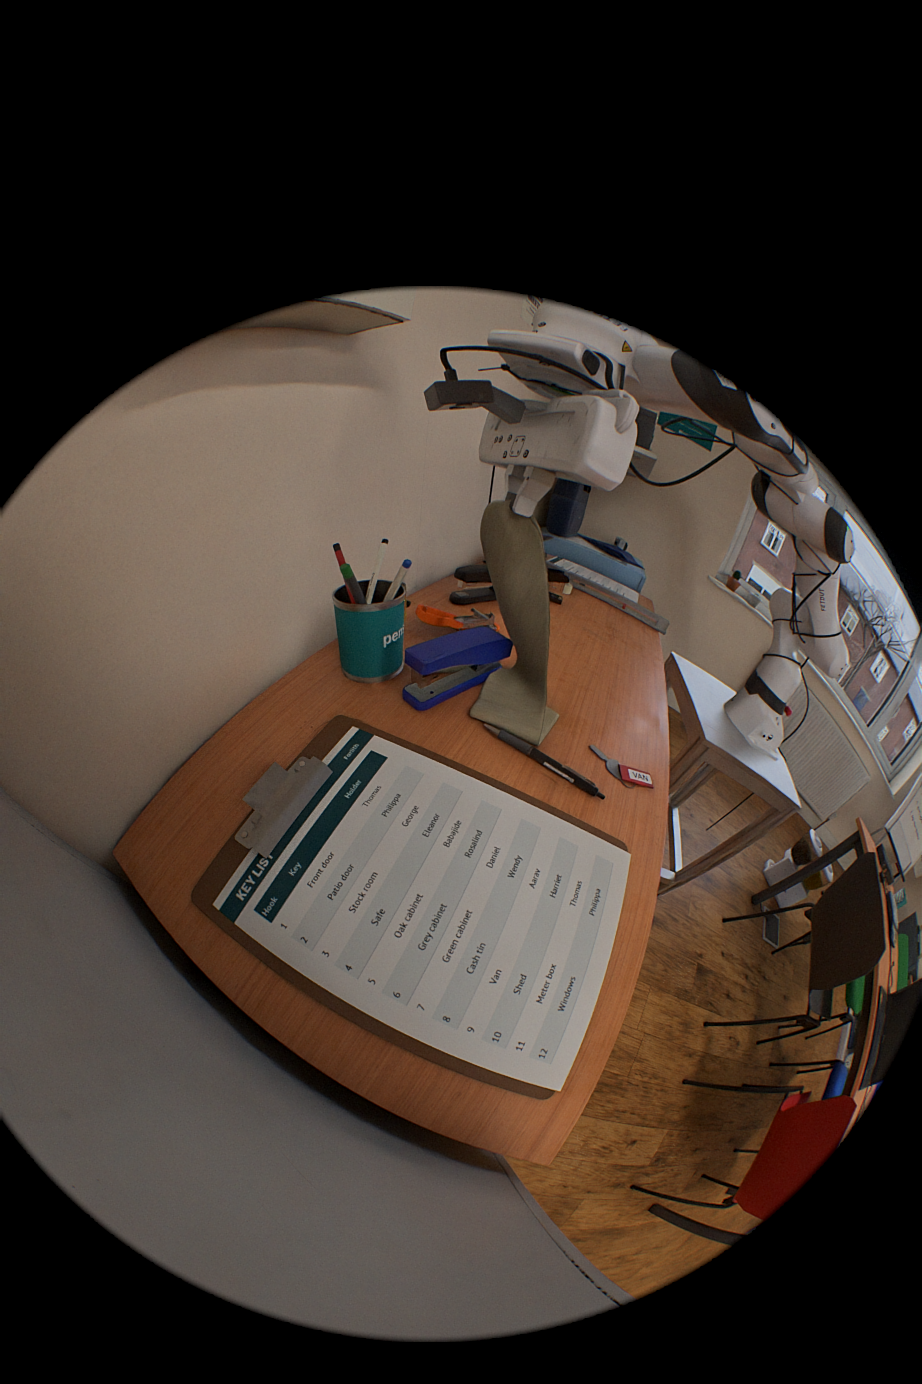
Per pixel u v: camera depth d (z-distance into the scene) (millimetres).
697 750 509
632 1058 718
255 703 326
